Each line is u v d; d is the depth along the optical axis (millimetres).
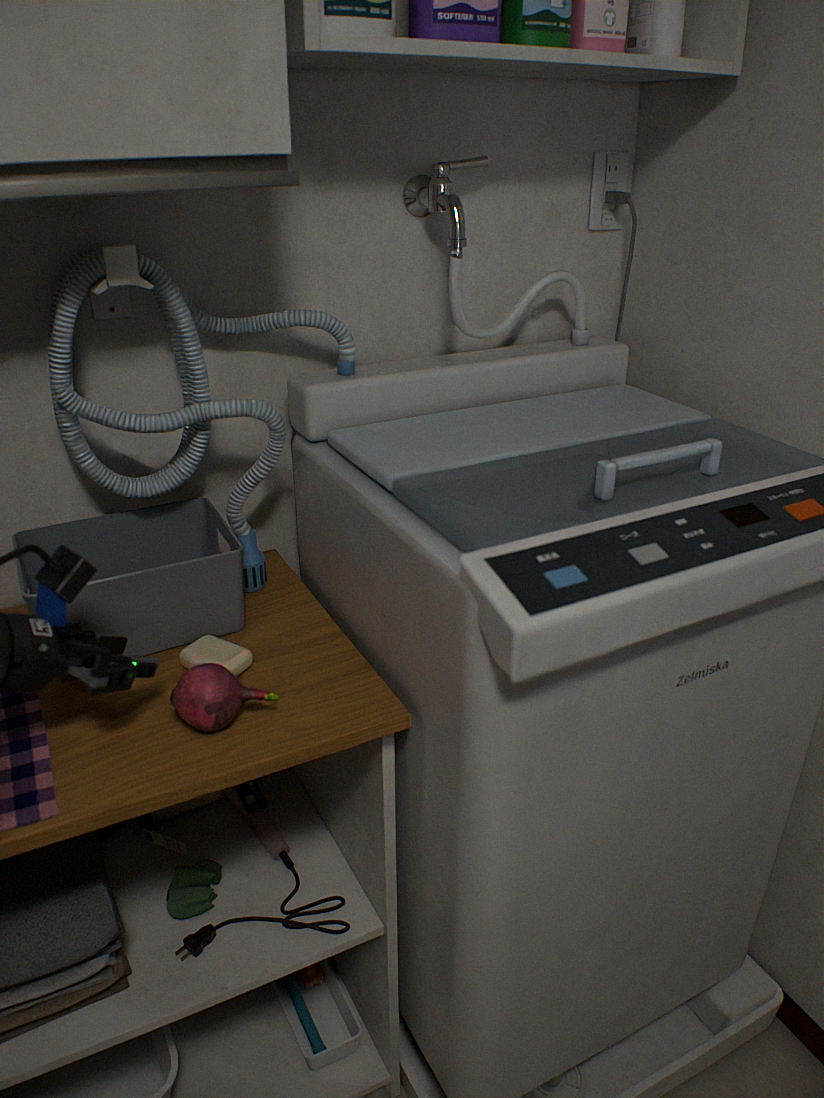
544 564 770
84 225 979
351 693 943
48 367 1026
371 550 948
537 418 1128
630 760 912
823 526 873
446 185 1094
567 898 970
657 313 1329
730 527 851
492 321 1300
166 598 986
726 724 977
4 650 714
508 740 808
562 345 1278
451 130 1143
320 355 1190
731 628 900
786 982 1371
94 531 1097
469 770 842
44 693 941
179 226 1030
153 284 949
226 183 796
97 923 960
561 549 790
